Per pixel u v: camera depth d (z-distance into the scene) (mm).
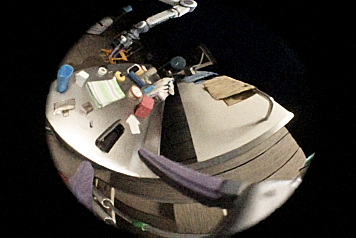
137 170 305
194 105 540
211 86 380
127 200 156
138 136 445
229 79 380
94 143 178
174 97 1254
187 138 577
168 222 135
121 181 464
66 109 76
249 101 345
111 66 354
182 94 771
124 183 440
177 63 1825
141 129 501
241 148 219
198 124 402
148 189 362
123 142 323
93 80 216
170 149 567
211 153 267
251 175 220
